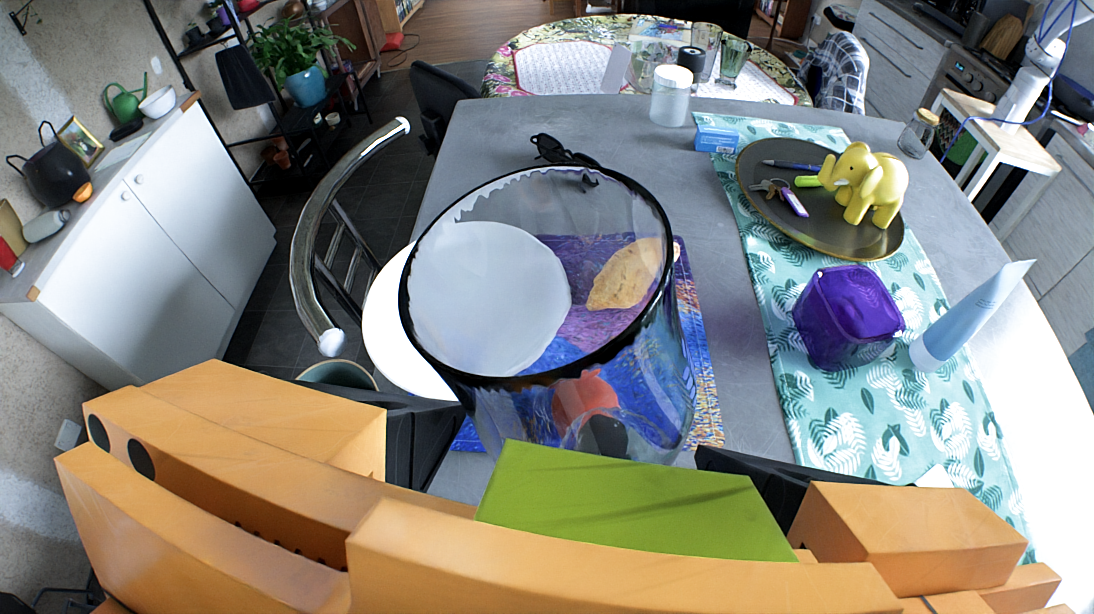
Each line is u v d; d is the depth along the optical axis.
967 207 0.508
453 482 0.344
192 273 1.304
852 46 0.878
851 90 0.875
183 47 1.472
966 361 0.357
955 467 0.294
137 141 1.026
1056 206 0.797
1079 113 0.771
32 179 0.770
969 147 1.130
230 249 1.512
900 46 1.454
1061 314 0.803
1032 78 0.655
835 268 0.448
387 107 2.613
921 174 0.558
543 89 1.039
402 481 0.084
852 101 0.884
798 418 0.350
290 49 1.667
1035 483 0.261
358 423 0.063
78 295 0.827
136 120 1.076
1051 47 0.562
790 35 3.162
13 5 0.622
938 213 0.500
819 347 0.390
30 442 0.847
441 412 0.105
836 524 0.052
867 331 0.395
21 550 0.720
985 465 0.287
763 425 0.351
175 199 1.197
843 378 0.367
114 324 0.959
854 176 0.435
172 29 1.375
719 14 2.609
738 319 0.418
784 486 0.071
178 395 0.057
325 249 1.837
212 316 1.414
